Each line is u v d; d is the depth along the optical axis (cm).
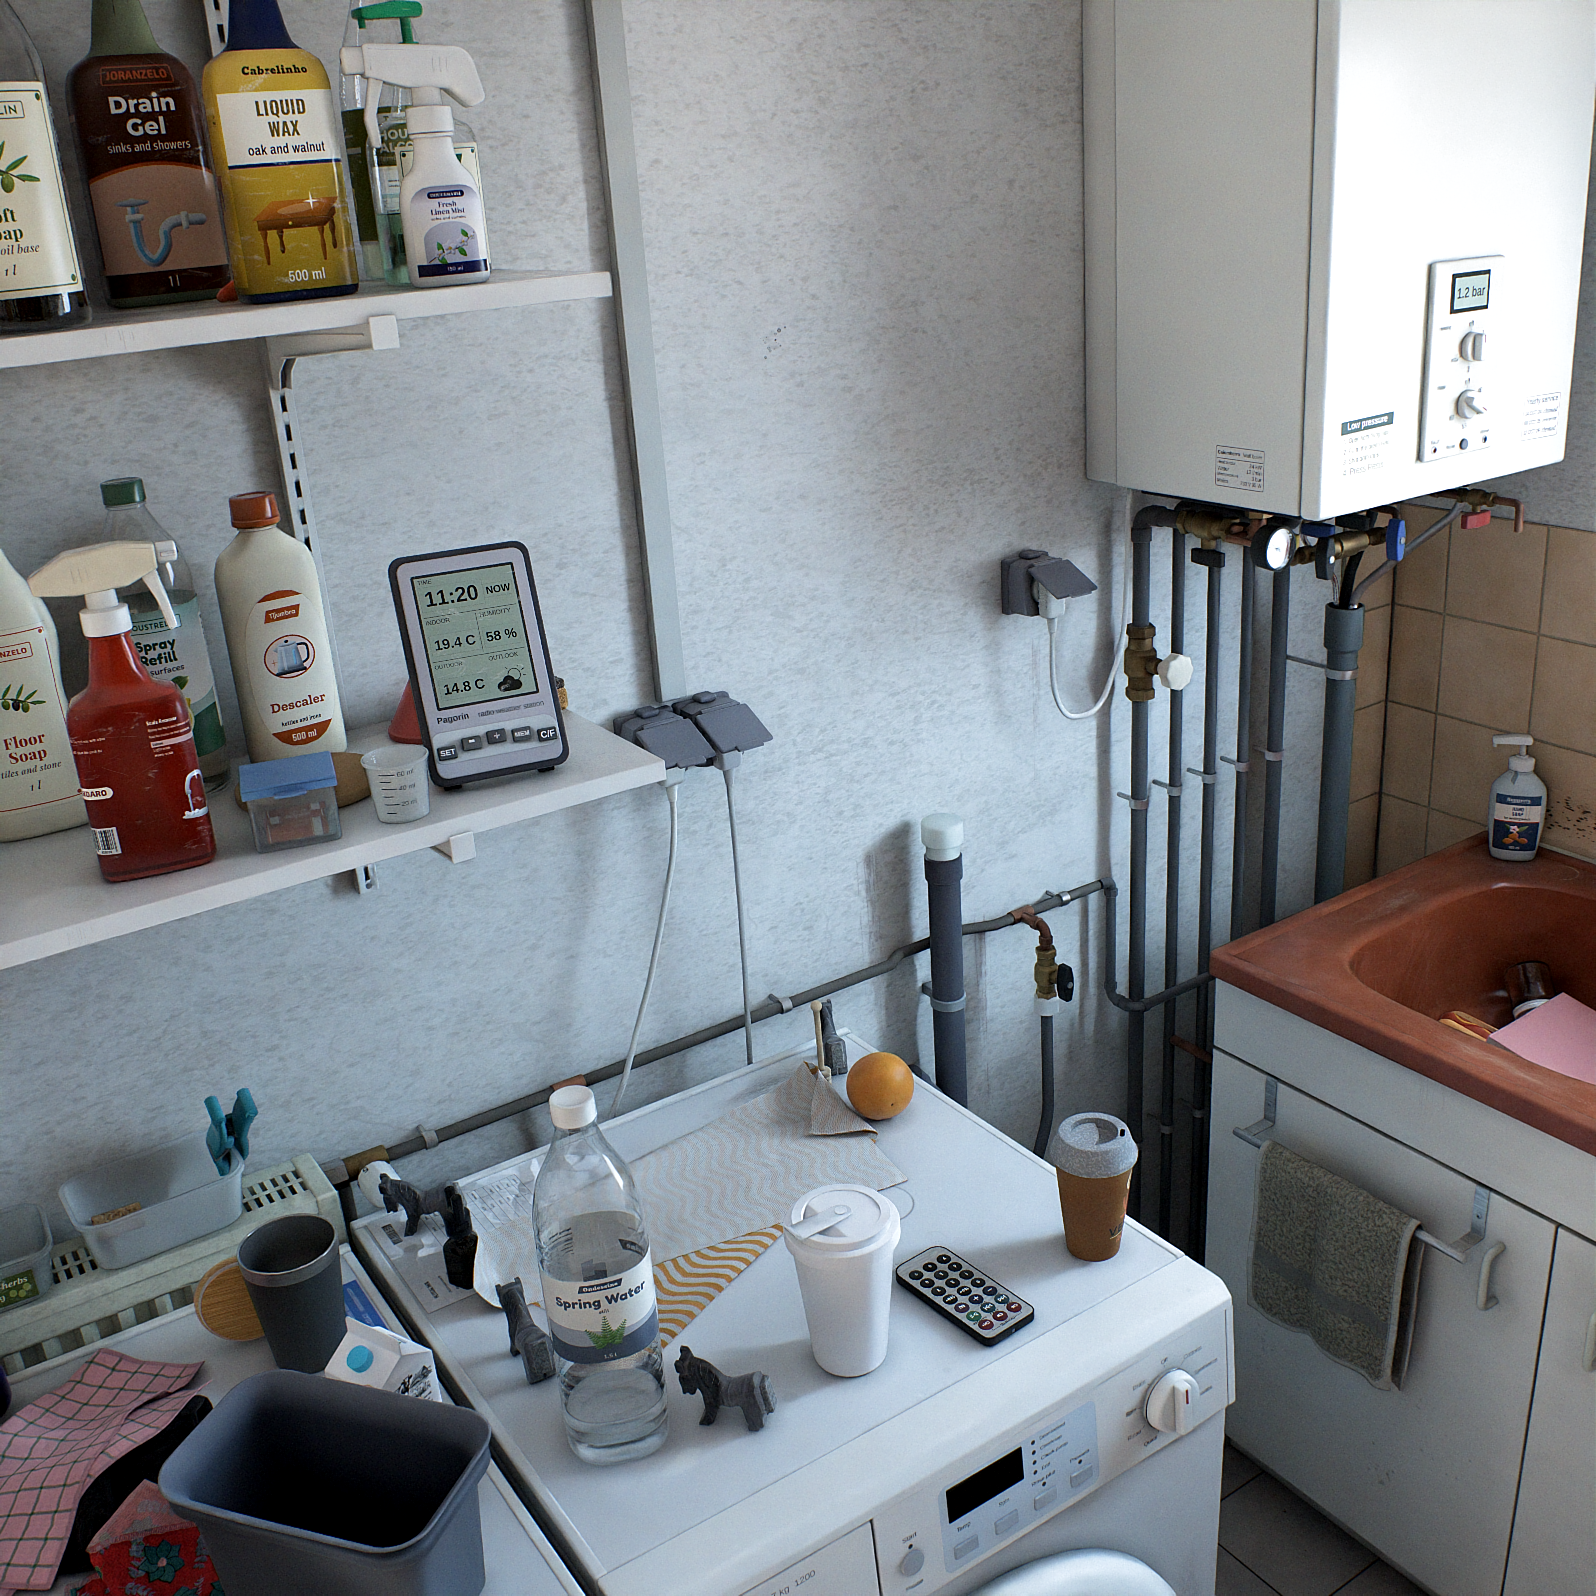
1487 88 162.6
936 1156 159.9
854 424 173.4
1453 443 173.7
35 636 124.0
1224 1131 207.9
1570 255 178.0
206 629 140.9
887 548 180.4
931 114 168.2
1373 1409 197.2
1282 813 233.7
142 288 122.0
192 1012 149.6
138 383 132.2
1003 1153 159.6
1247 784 227.3
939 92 168.0
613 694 165.8
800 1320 138.2
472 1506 108.9
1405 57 154.6
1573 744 214.4
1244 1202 208.0
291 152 110.8
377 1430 112.5
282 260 112.5
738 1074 176.6
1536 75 166.4
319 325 110.3
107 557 112.0
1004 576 190.1
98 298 128.7
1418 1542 196.2
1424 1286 185.0
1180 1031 234.1
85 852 124.6
